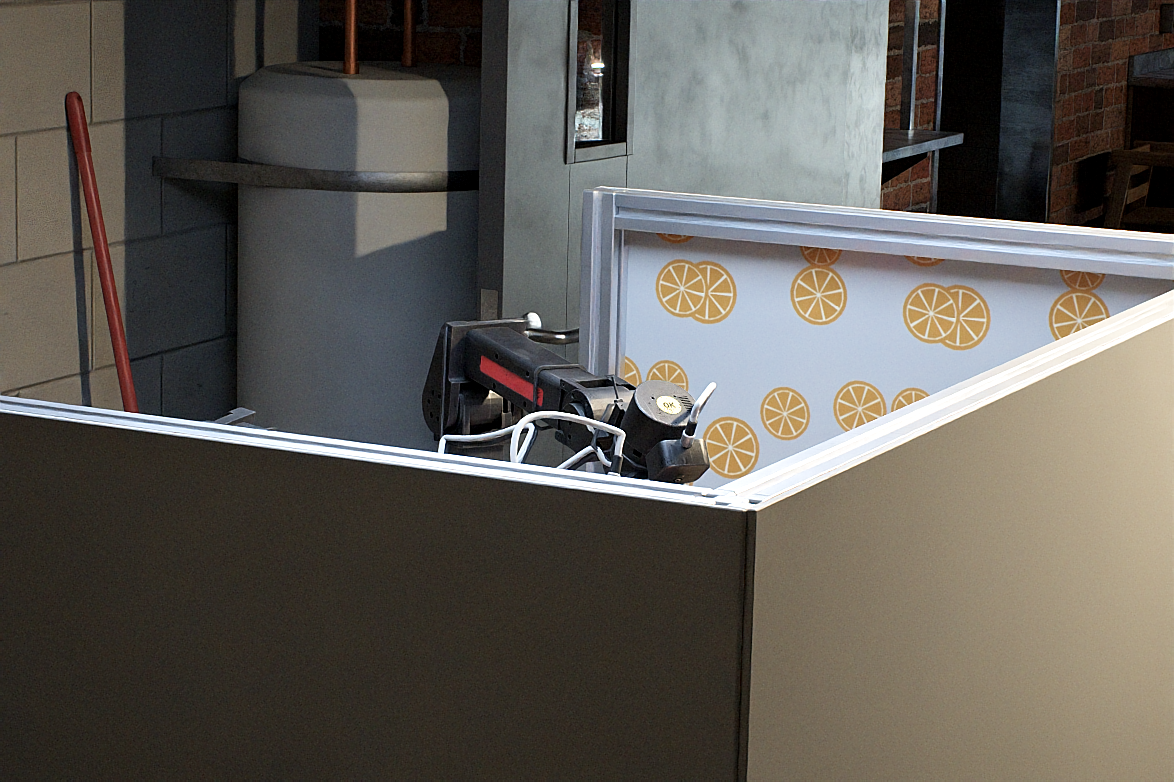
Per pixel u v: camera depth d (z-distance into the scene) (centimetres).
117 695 203.0
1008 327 319.9
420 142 494.6
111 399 505.3
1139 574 256.1
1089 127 1005.4
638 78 451.1
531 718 188.6
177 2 511.0
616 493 183.6
